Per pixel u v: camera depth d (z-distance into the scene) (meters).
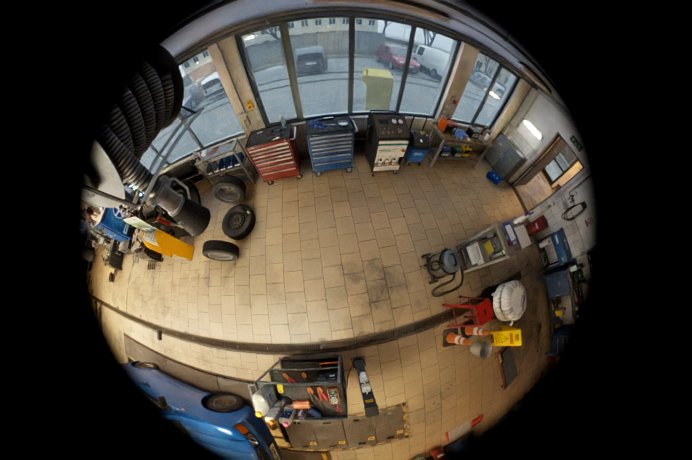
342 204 2.631
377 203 2.627
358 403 1.377
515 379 1.027
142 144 0.295
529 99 1.379
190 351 1.551
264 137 2.041
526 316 1.558
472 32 0.601
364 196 2.689
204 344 1.650
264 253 2.309
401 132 2.105
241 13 0.457
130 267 2.085
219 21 0.429
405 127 2.104
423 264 2.183
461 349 1.583
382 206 2.602
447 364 1.515
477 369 1.371
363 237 2.387
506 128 2.444
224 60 1.116
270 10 0.620
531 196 2.749
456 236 2.344
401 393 1.403
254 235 2.435
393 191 2.727
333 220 2.514
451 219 2.479
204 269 2.185
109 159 0.138
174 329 1.672
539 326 1.366
